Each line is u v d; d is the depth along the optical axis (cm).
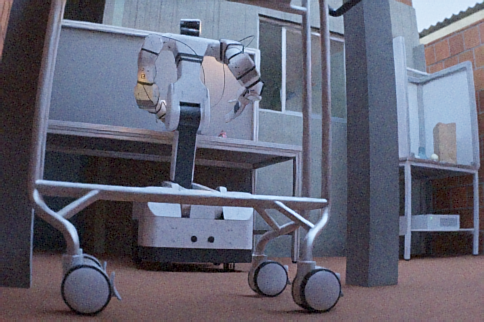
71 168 430.2
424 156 398.7
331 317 98.8
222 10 386.4
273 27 531.1
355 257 167.4
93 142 297.6
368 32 172.8
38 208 96.2
